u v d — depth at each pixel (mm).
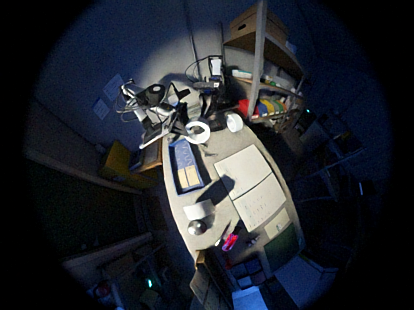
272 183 252
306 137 997
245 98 831
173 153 423
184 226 209
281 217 146
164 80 404
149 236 499
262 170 298
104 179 353
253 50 220
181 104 236
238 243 134
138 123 591
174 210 256
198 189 287
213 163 368
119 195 541
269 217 173
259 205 216
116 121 388
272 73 466
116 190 527
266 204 208
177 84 489
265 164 310
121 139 569
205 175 341
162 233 642
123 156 602
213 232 188
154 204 987
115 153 466
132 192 846
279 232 102
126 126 515
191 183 321
